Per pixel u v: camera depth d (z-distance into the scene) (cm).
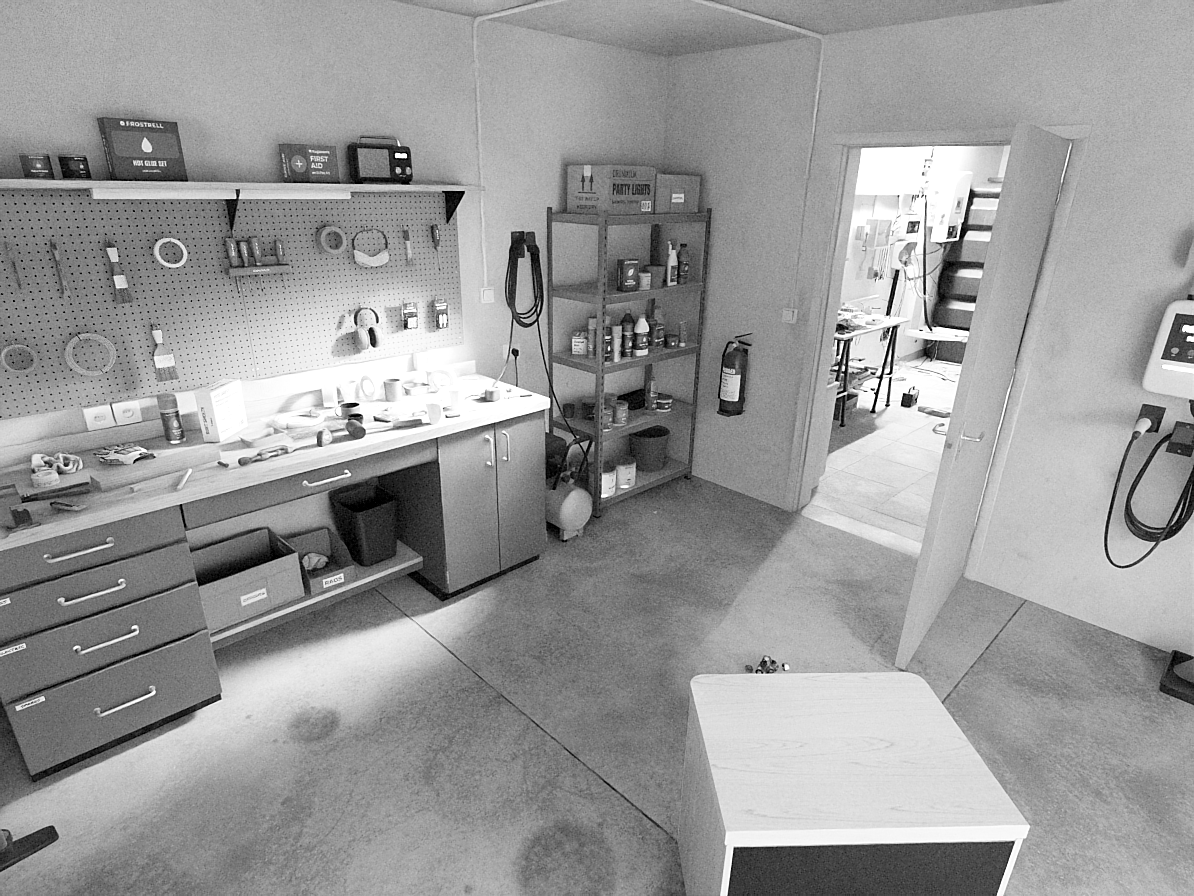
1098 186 278.1
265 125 271.1
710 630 309.8
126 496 221.0
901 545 386.4
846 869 149.8
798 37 346.6
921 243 730.1
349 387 311.2
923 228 723.1
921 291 766.0
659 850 207.0
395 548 328.8
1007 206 218.0
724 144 394.8
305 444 266.6
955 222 724.8
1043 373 308.3
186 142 254.7
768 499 434.5
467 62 321.7
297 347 301.6
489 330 373.1
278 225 282.3
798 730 171.5
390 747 242.9
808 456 416.9
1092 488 305.6
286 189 261.8
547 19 318.5
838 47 336.9
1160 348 268.4
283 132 276.2
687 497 441.1
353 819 215.3
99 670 225.7
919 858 149.4
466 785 228.1
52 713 218.9
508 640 300.6
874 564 366.5
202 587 263.9
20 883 194.1
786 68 358.0
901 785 156.2
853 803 151.4
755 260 399.0
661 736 249.8
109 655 225.7
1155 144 262.6
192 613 240.7
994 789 155.5
